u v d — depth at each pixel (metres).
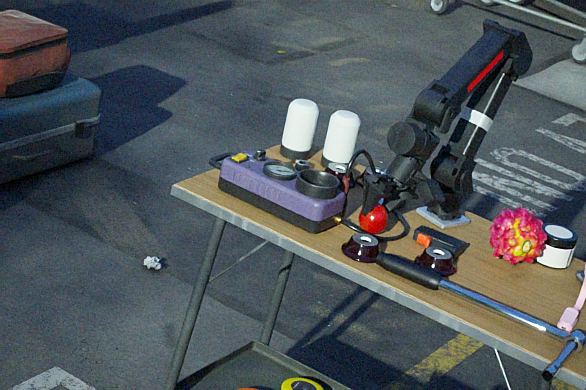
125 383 3.520
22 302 3.786
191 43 6.106
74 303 3.838
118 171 4.705
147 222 4.392
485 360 3.997
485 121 2.833
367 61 6.361
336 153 3.022
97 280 3.984
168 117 5.247
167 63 5.804
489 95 2.830
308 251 2.668
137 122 5.141
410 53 6.608
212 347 3.768
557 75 6.763
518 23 7.517
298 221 2.725
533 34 7.371
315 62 6.199
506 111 6.098
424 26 7.088
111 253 4.152
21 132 4.364
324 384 3.232
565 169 5.572
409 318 4.144
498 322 2.535
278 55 6.188
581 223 5.087
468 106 2.847
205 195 2.795
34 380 3.447
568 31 7.577
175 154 4.936
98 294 3.911
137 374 3.570
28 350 3.570
